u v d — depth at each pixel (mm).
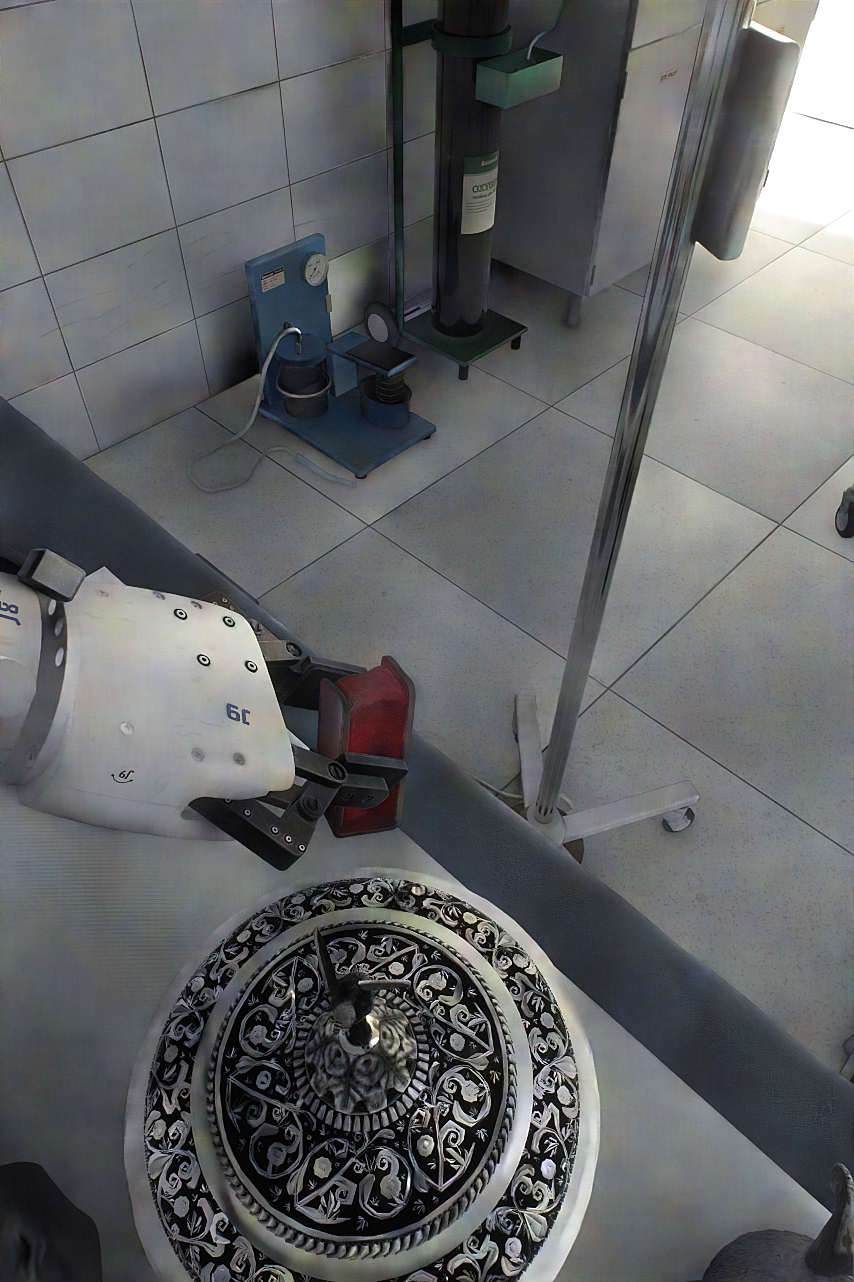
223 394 2068
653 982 476
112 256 1692
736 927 1214
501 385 2108
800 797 1354
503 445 1949
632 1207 402
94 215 1623
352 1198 284
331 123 1896
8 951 477
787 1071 448
